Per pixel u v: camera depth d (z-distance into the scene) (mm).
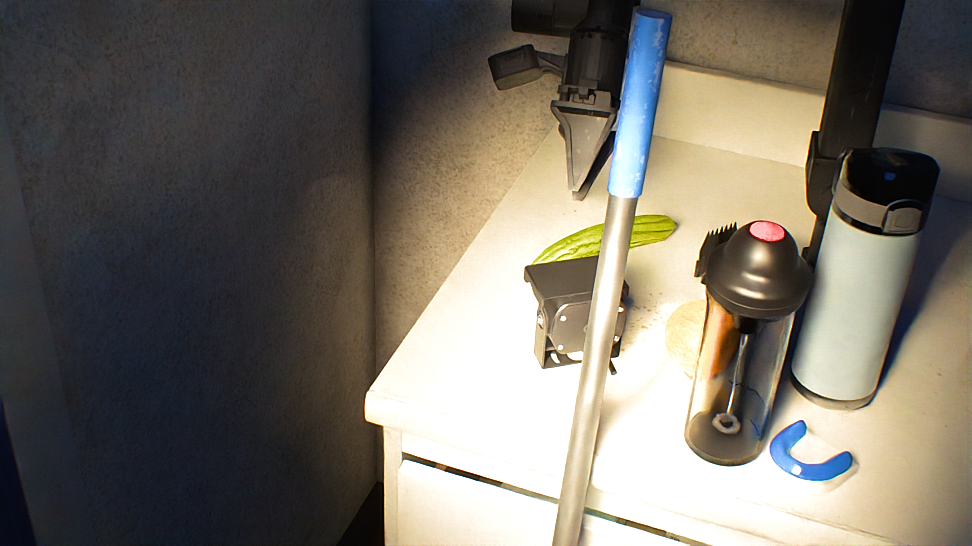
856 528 1010
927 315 1259
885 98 1437
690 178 1468
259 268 1487
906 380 1171
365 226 1789
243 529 1630
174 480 1408
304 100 1494
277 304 1562
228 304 1432
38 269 1070
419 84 1659
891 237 1009
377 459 2102
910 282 1307
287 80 1438
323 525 1924
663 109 1526
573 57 1166
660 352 1190
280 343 1600
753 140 1505
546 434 1087
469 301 1245
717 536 1112
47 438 1115
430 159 1720
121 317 1217
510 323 1218
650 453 1073
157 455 1355
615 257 957
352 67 1608
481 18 1571
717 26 1463
